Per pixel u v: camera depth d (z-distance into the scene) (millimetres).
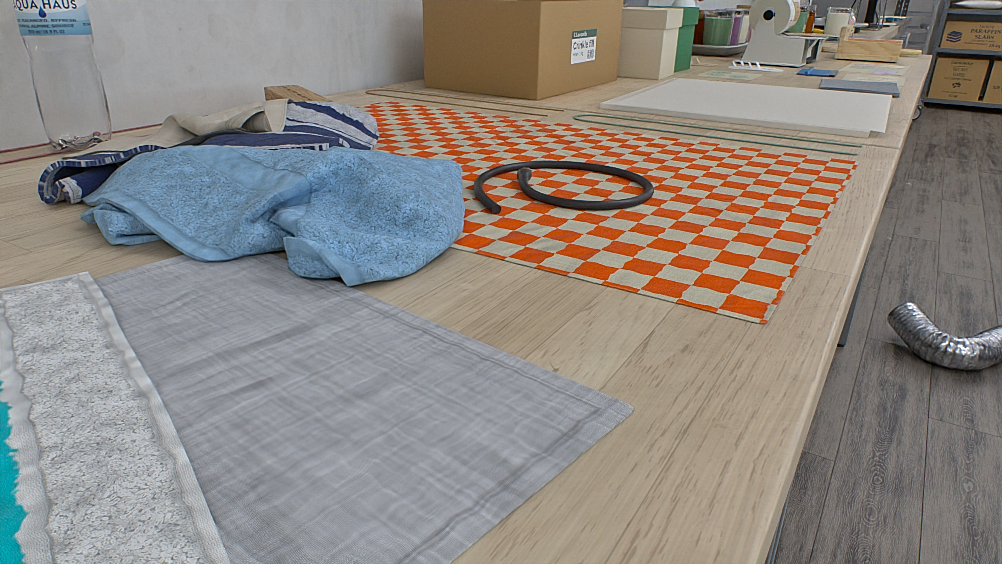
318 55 1047
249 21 930
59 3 634
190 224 448
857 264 448
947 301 2534
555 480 248
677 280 416
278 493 238
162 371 310
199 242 436
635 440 271
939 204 3672
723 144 772
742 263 443
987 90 6333
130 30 797
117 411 273
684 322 366
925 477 1620
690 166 675
